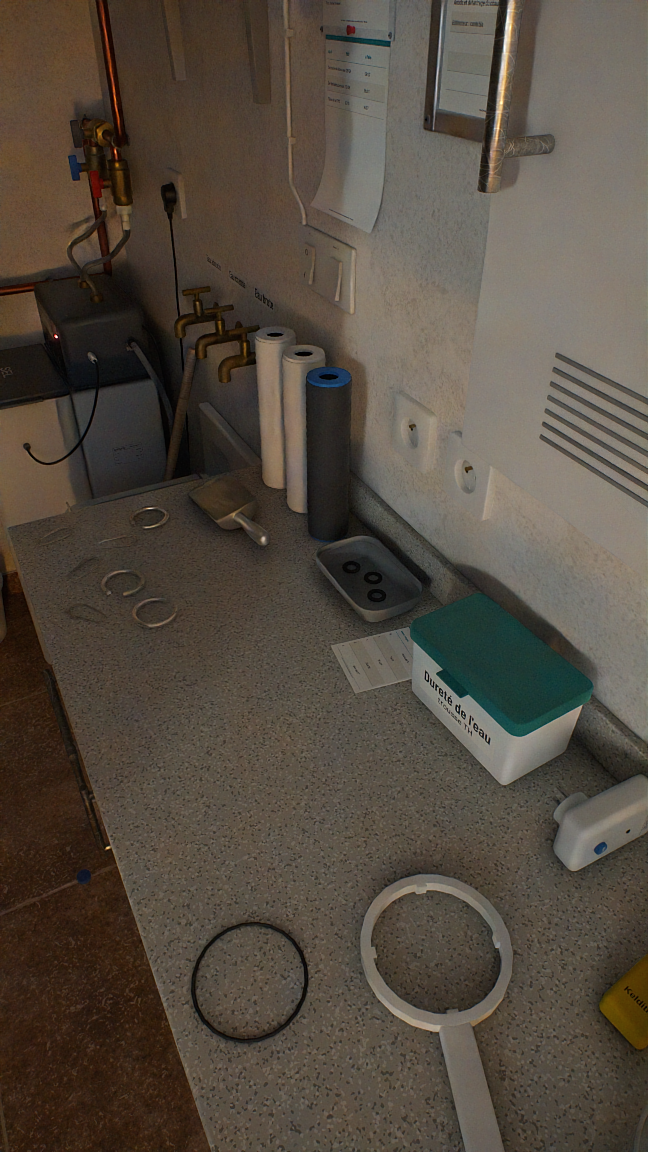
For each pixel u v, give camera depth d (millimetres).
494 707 732
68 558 1096
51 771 1899
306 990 623
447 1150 540
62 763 1918
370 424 1080
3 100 1743
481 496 867
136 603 1016
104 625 981
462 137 728
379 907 669
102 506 1204
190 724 850
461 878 703
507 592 894
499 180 406
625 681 754
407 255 882
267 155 1131
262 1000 619
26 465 1806
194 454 1999
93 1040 1415
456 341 845
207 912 678
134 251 1963
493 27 662
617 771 783
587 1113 557
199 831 743
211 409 1703
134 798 773
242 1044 594
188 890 694
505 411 512
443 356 875
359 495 1145
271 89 1063
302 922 671
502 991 613
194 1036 598
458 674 769
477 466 857
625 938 659
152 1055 1395
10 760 1926
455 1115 556
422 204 830
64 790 1854
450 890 688
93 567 1079
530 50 408
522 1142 543
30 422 1754
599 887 696
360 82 867
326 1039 596
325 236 1026
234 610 1004
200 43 1233
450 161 769
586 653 796
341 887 696
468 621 830
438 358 885
